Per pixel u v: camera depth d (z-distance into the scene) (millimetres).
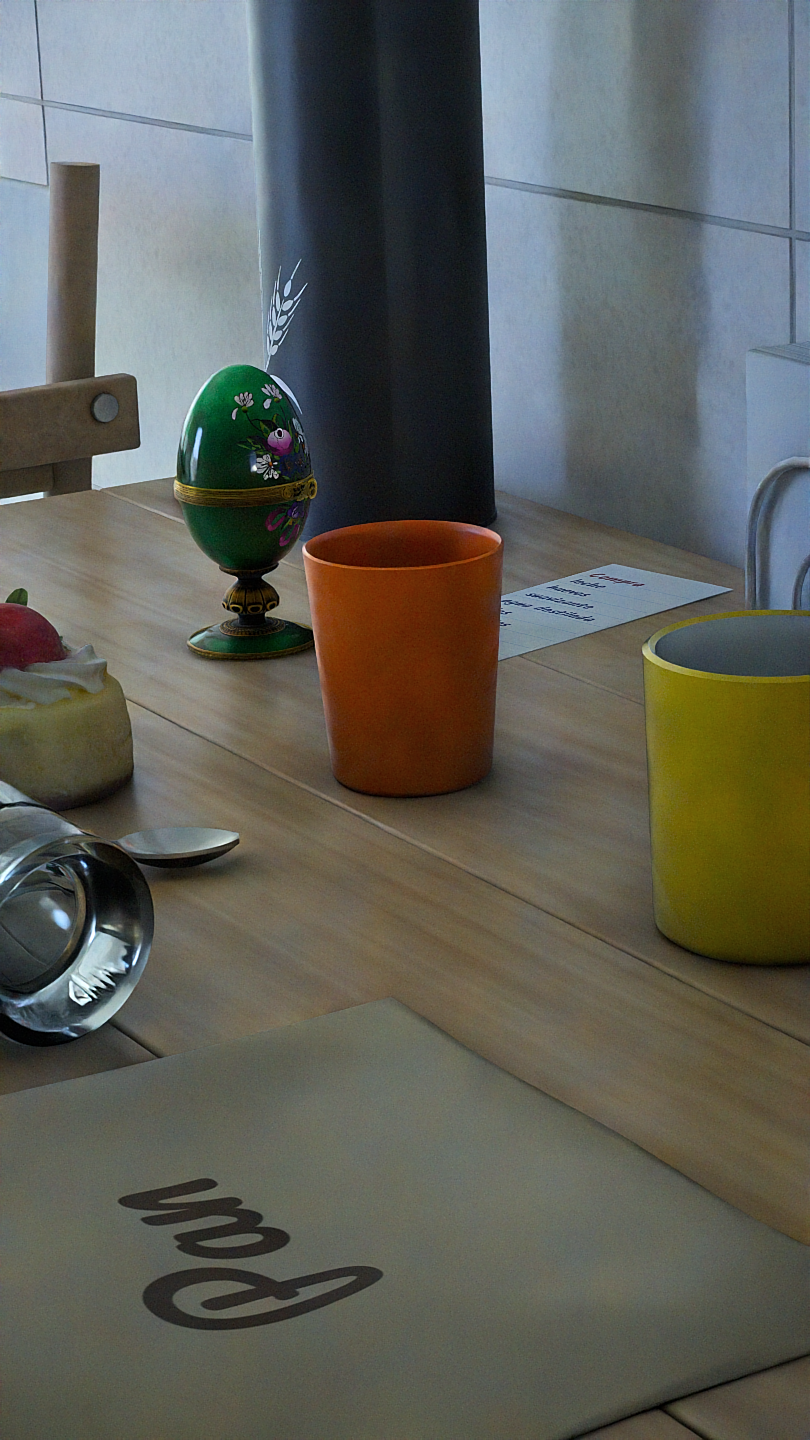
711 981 1010
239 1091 935
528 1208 853
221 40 1900
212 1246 844
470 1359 776
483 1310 792
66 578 1527
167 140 1983
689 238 1535
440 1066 930
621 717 1280
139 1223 859
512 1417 752
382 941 1054
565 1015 988
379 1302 799
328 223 1521
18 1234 855
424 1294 801
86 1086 940
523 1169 870
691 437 1564
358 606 1170
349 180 1513
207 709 1313
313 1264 830
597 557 1526
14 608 1212
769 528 1330
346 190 1514
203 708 1315
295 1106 927
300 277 1537
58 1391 773
